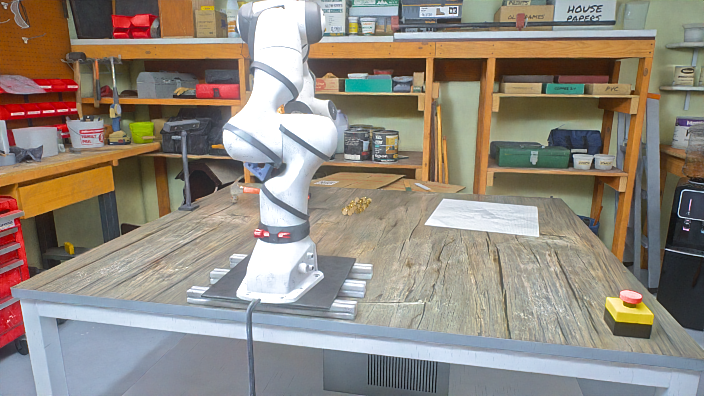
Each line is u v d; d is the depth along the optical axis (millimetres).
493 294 1136
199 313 1067
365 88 2847
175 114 3779
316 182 2744
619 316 942
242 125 1013
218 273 1174
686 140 2931
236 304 1056
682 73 2929
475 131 3384
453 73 3277
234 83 3082
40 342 1193
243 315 1046
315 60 3473
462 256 1382
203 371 1708
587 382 2041
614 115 3192
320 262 1232
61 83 2922
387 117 3475
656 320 1016
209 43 2958
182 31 2985
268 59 1039
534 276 1243
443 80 3300
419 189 2580
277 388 1616
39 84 2832
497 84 3282
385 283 1194
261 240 1077
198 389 1608
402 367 1527
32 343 1199
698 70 3039
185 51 2995
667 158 2993
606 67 3094
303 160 1039
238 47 2926
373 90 2842
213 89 3049
